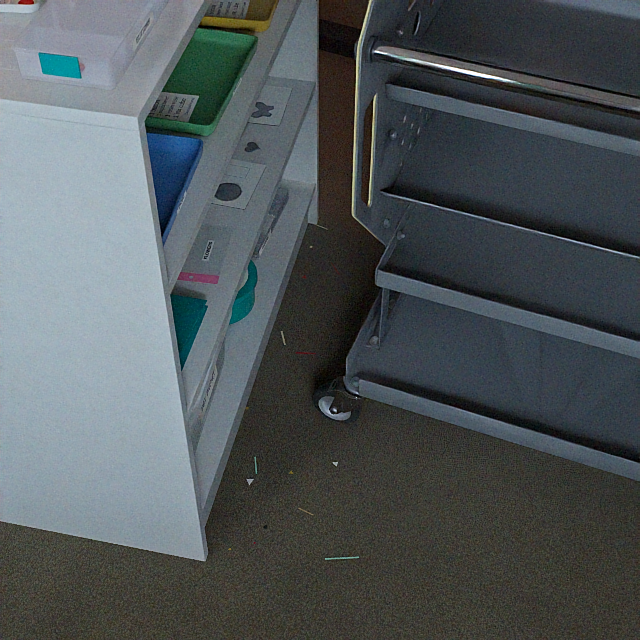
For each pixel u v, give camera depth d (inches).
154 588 66.85
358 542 69.31
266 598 66.42
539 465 73.75
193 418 63.42
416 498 71.75
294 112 77.79
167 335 51.95
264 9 68.23
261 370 79.71
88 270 49.65
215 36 65.10
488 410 71.00
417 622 65.35
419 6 57.86
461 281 66.63
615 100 47.08
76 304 51.70
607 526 70.31
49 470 63.97
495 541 69.44
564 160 65.83
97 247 48.34
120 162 44.16
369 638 64.58
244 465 73.57
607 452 68.62
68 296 51.38
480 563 68.28
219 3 68.59
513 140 67.24
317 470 73.32
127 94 43.30
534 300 65.49
